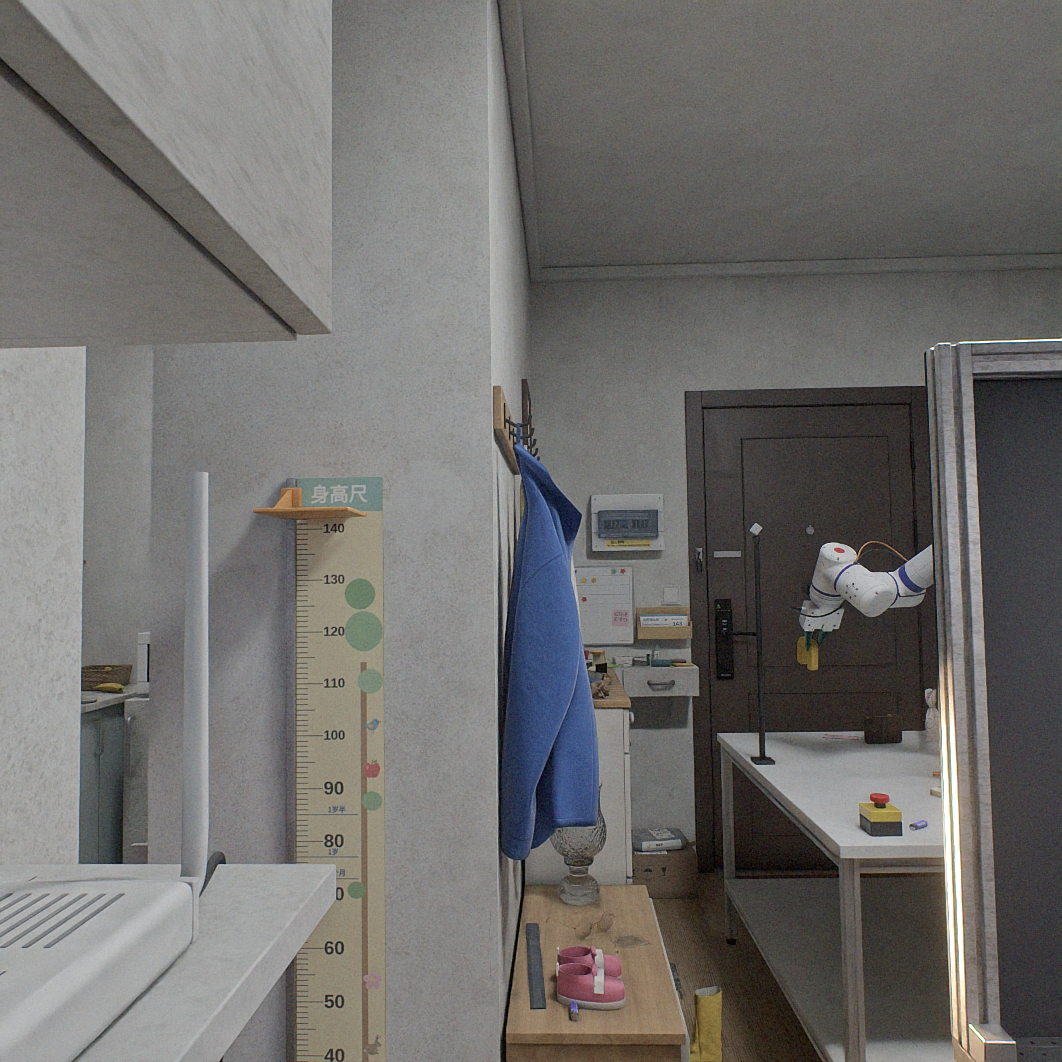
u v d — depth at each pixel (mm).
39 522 574
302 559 1643
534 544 1686
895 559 3751
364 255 1680
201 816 346
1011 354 1048
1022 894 1042
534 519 1698
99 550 3894
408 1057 1590
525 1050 1592
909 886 2876
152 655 1651
